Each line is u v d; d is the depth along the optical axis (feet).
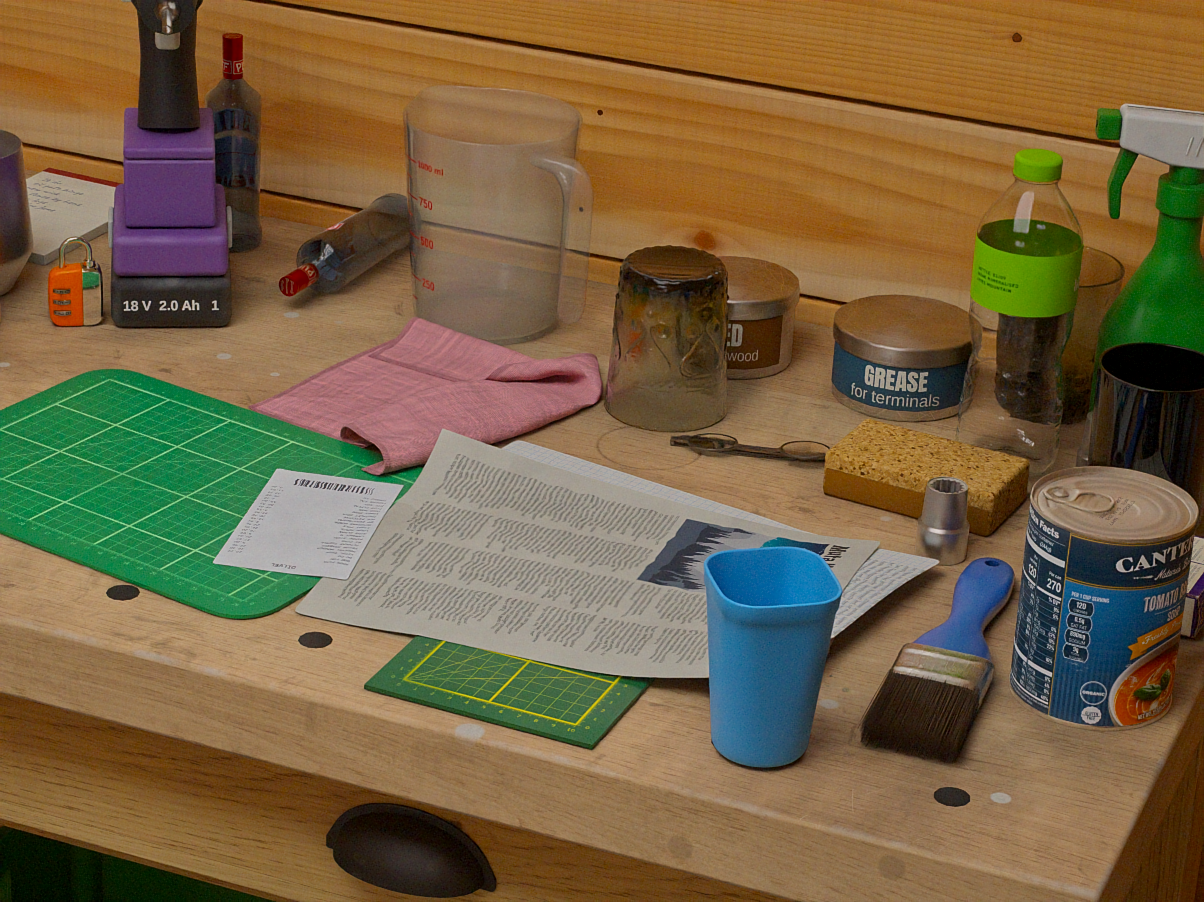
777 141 6.764
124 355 6.528
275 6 7.140
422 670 5.309
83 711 5.447
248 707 5.297
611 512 5.925
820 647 4.980
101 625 5.427
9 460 6.004
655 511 5.934
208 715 5.339
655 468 6.134
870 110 6.650
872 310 6.509
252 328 6.696
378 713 5.197
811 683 5.010
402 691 5.238
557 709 5.206
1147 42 6.351
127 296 6.618
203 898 7.254
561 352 6.654
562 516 5.899
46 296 6.809
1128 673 5.207
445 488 5.964
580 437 6.254
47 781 5.794
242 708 5.303
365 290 6.929
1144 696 5.243
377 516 5.841
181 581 5.572
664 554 5.768
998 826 4.949
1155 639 5.200
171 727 5.382
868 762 5.116
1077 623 5.178
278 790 5.582
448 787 5.194
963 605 5.553
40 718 5.741
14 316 6.696
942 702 5.213
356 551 5.699
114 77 7.379
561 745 5.120
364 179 7.214
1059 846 4.902
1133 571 5.122
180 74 6.614
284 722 5.279
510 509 5.913
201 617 5.472
